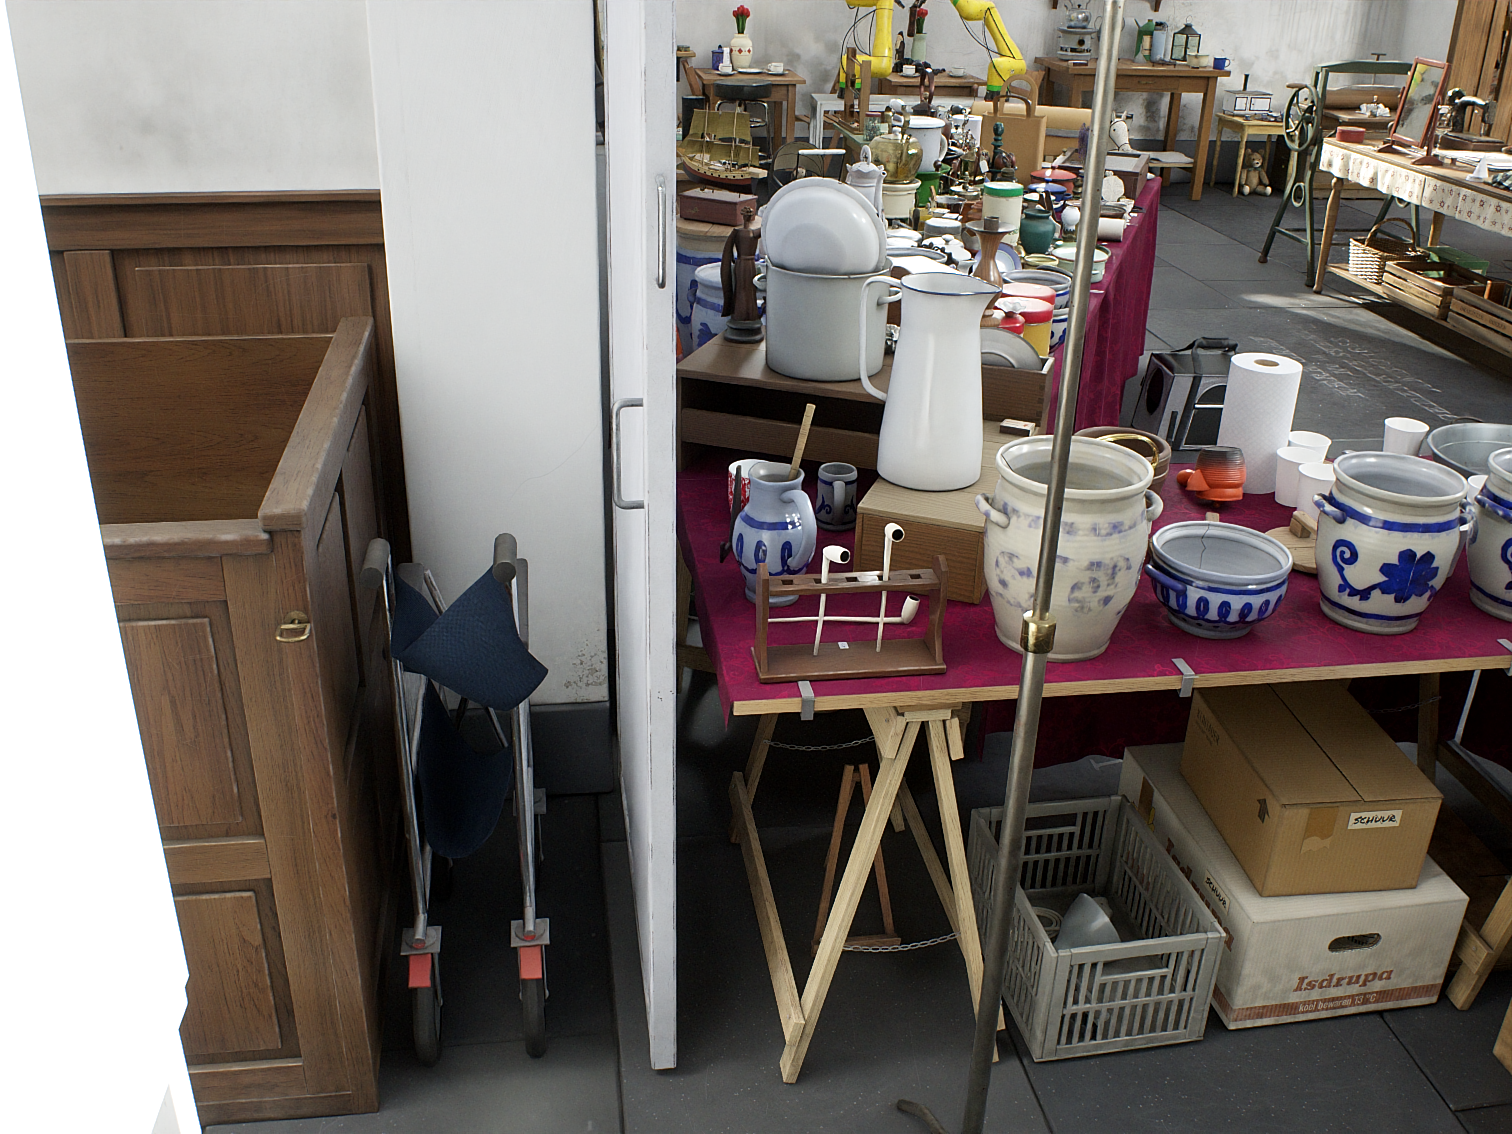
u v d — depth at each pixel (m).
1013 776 1.562
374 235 2.471
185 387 2.489
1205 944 2.234
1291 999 2.344
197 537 1.706
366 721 2.270
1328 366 5.901
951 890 2.480
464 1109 2.176
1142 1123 2.180
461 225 2.420
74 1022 1.003
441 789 2.311
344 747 2.057
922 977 2.474
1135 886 2.726
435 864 2.564
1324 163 6.781
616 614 2.802
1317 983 2.337
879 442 2.221
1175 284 7.131
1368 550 1.990
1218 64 8.868
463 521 2.657
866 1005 2.407
